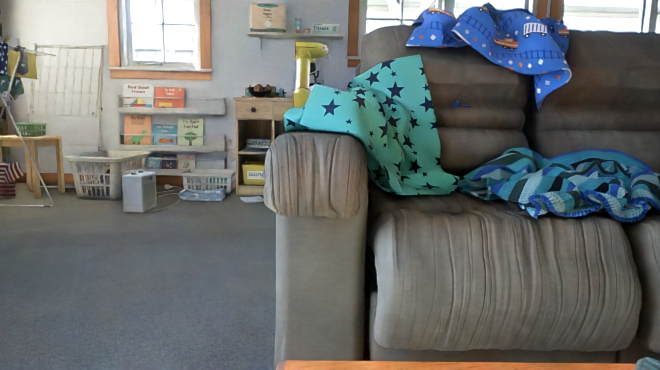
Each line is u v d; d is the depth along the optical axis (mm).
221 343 1366
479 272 931
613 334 950
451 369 496
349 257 986
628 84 1393
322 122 1128
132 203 3028
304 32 3883
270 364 1259
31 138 3353
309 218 970
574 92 1421
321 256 983
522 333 944
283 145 935
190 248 2292
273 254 2227
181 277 1894
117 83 4029
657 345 969
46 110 4050
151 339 1380
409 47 1447
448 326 935
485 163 1289
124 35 3984
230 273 1954
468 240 957
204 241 2420
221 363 1258
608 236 974
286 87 4065
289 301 996
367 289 1662
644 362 453
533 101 1536
